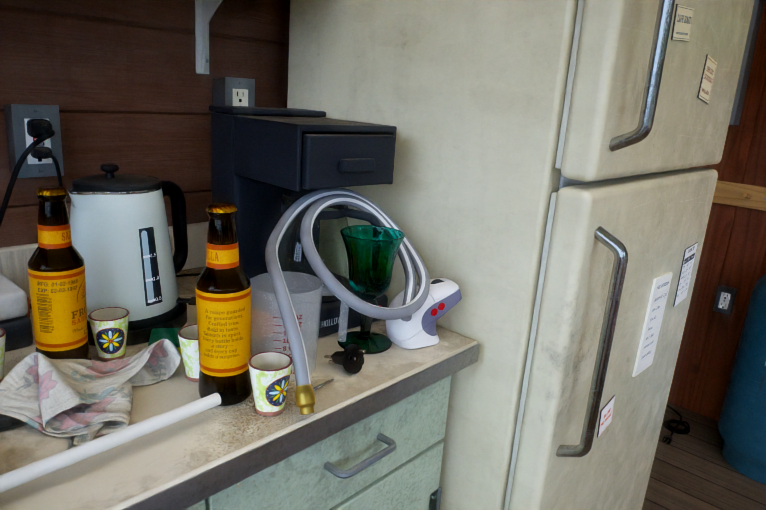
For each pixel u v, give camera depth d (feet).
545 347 2.773
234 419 2.099
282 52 3.953
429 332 2.803
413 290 2.747
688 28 2.939
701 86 3.332
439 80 2.953
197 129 3.623
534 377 2.841
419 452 2.962
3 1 2.714
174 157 3.553
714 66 3.439
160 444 1.920
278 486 2.238
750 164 7.361
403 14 3.043
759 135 7.242
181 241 3.109
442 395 2.998
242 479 1.940
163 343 2.344
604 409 3.378
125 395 2.086
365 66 3.283
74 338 2.254
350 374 2.501
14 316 2.453
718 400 8.061
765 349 6.469
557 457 2.991
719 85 3.645
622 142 2.494
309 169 2.538
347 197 2.832
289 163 2.568
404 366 2.610
